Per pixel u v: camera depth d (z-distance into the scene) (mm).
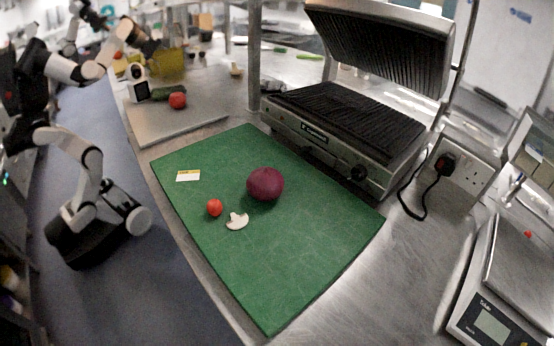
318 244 350
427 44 330
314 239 357
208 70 1121
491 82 1786
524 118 313
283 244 348
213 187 435
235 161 500
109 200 1270
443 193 479
